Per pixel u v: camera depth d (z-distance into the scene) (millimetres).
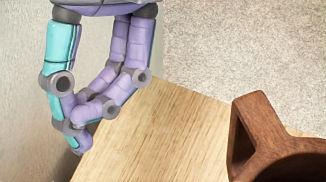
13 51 552
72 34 410
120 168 721
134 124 741
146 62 431
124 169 720
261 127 548
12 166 627
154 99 752
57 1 406
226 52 1714
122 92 428
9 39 539
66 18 408
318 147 540
